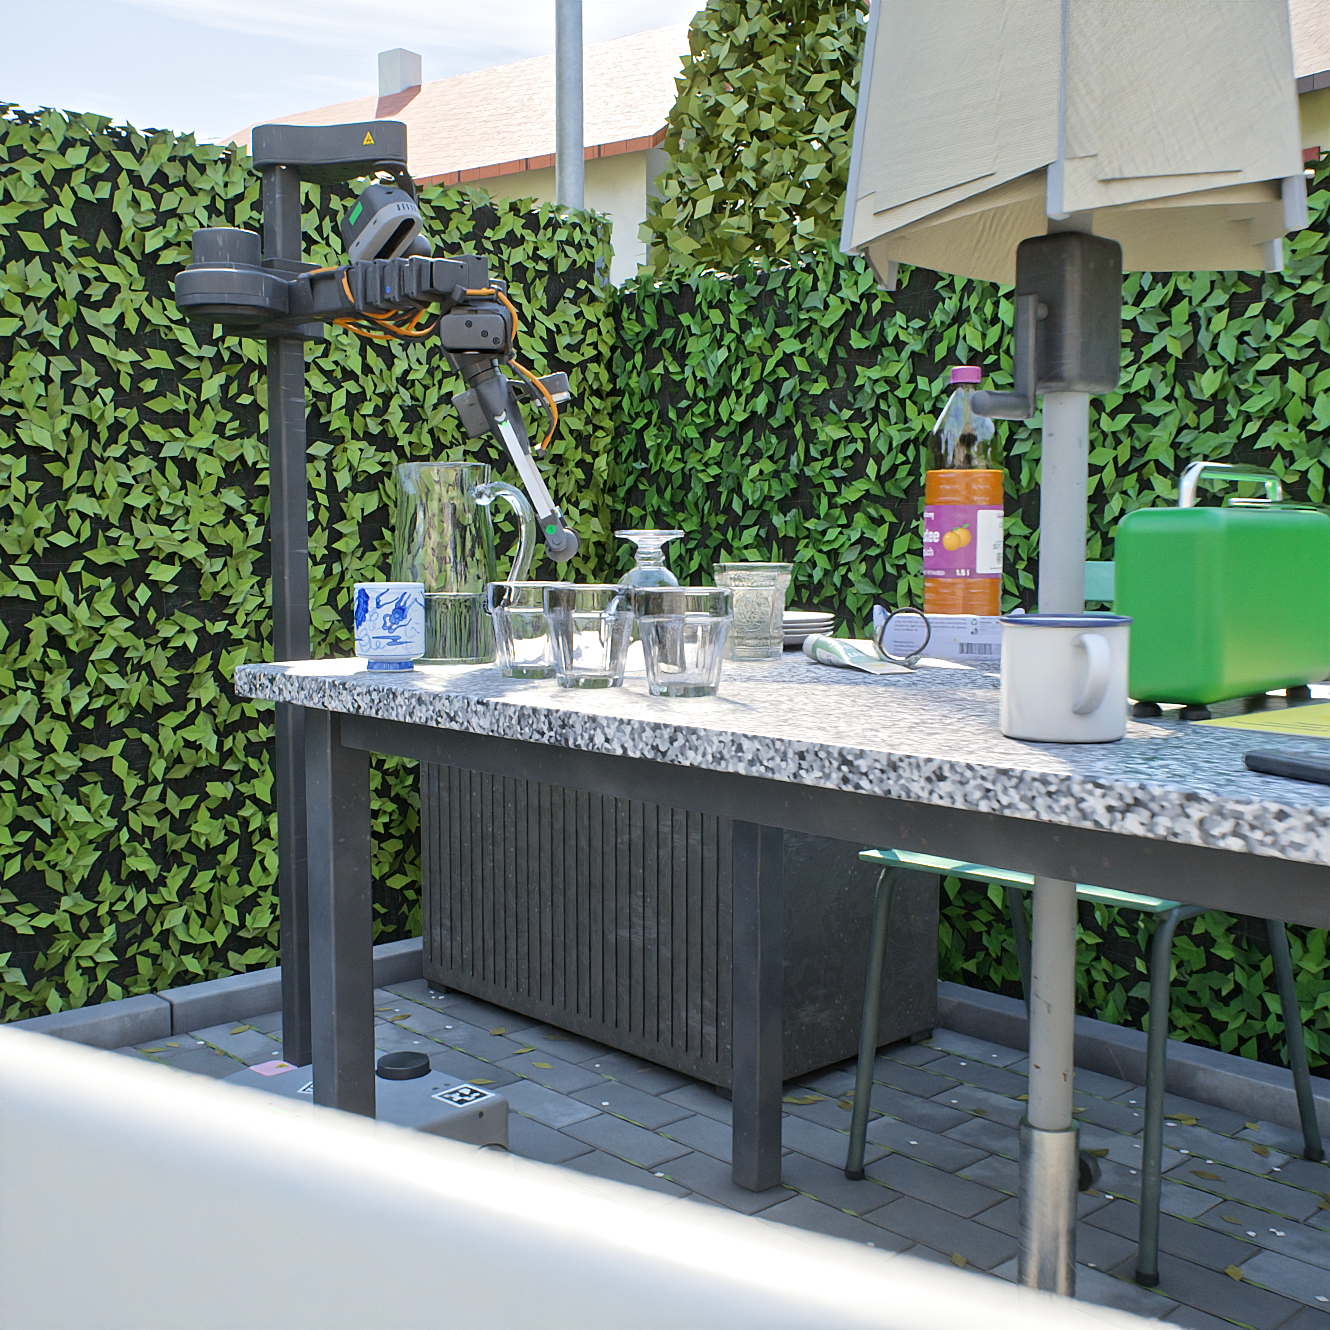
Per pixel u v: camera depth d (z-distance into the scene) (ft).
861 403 9.671
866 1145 7.284
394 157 6.387
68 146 8.568
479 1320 0.267
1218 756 3.061
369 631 4.948
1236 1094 7.710
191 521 9.150
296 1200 0.292
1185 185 3.680
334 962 5.201
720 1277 0.250
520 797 8.944
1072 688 3.227
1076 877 3.095
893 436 9.457
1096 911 8.670
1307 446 7.586
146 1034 8.807
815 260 9.839
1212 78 3.695
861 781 3.204
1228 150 3.700
